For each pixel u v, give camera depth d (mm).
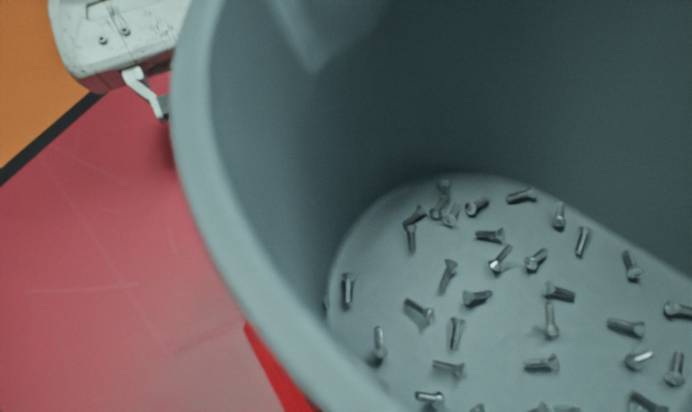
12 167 443
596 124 320
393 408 77
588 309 346
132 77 334
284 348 83
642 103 288
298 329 84
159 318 357
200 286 370
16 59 530
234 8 152
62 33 319
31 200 421
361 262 373
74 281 376
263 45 180
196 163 106
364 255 376
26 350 346
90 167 440
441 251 376
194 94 119
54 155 450
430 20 272
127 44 329
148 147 452
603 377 319
